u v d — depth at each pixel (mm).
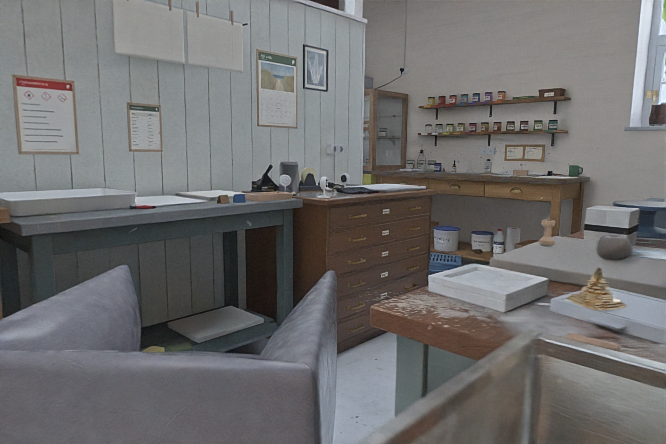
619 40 3721
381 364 2459
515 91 4313
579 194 3939
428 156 5000
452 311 857
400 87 5157
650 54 3898
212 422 806
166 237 1891
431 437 448
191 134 2539
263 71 2831
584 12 3870
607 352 565
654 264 1109
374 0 5283
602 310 809
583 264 1102
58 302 1133
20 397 825
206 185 2637
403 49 5085
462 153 4730
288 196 2332
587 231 1502
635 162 3726
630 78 3695
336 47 3256
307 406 800
